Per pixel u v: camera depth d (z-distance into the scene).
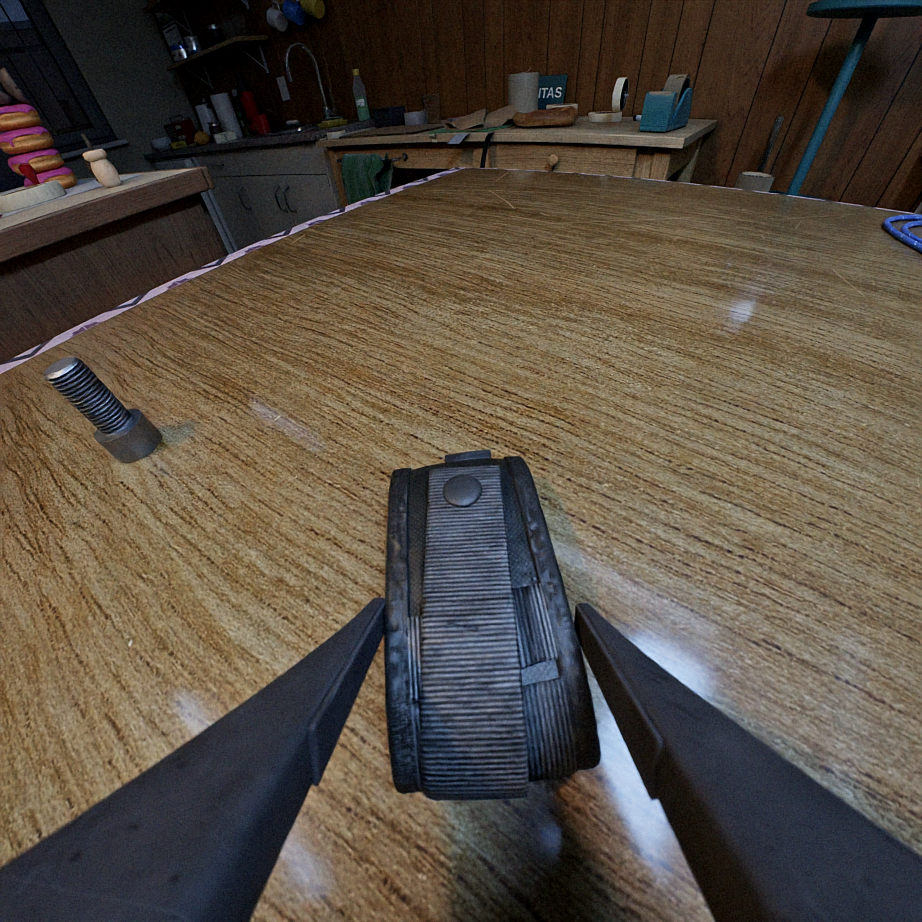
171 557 0.166
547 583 0.116
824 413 0.195
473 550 0.119
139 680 0.130
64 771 0.110
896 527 0.145
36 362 0.327
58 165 0.686
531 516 0.133
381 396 0.234
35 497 0.201
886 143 0.925
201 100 2.215
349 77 1.751
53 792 0.106
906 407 0.193
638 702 0.070
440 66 1.492
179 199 0.562
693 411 0.204
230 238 2.544
